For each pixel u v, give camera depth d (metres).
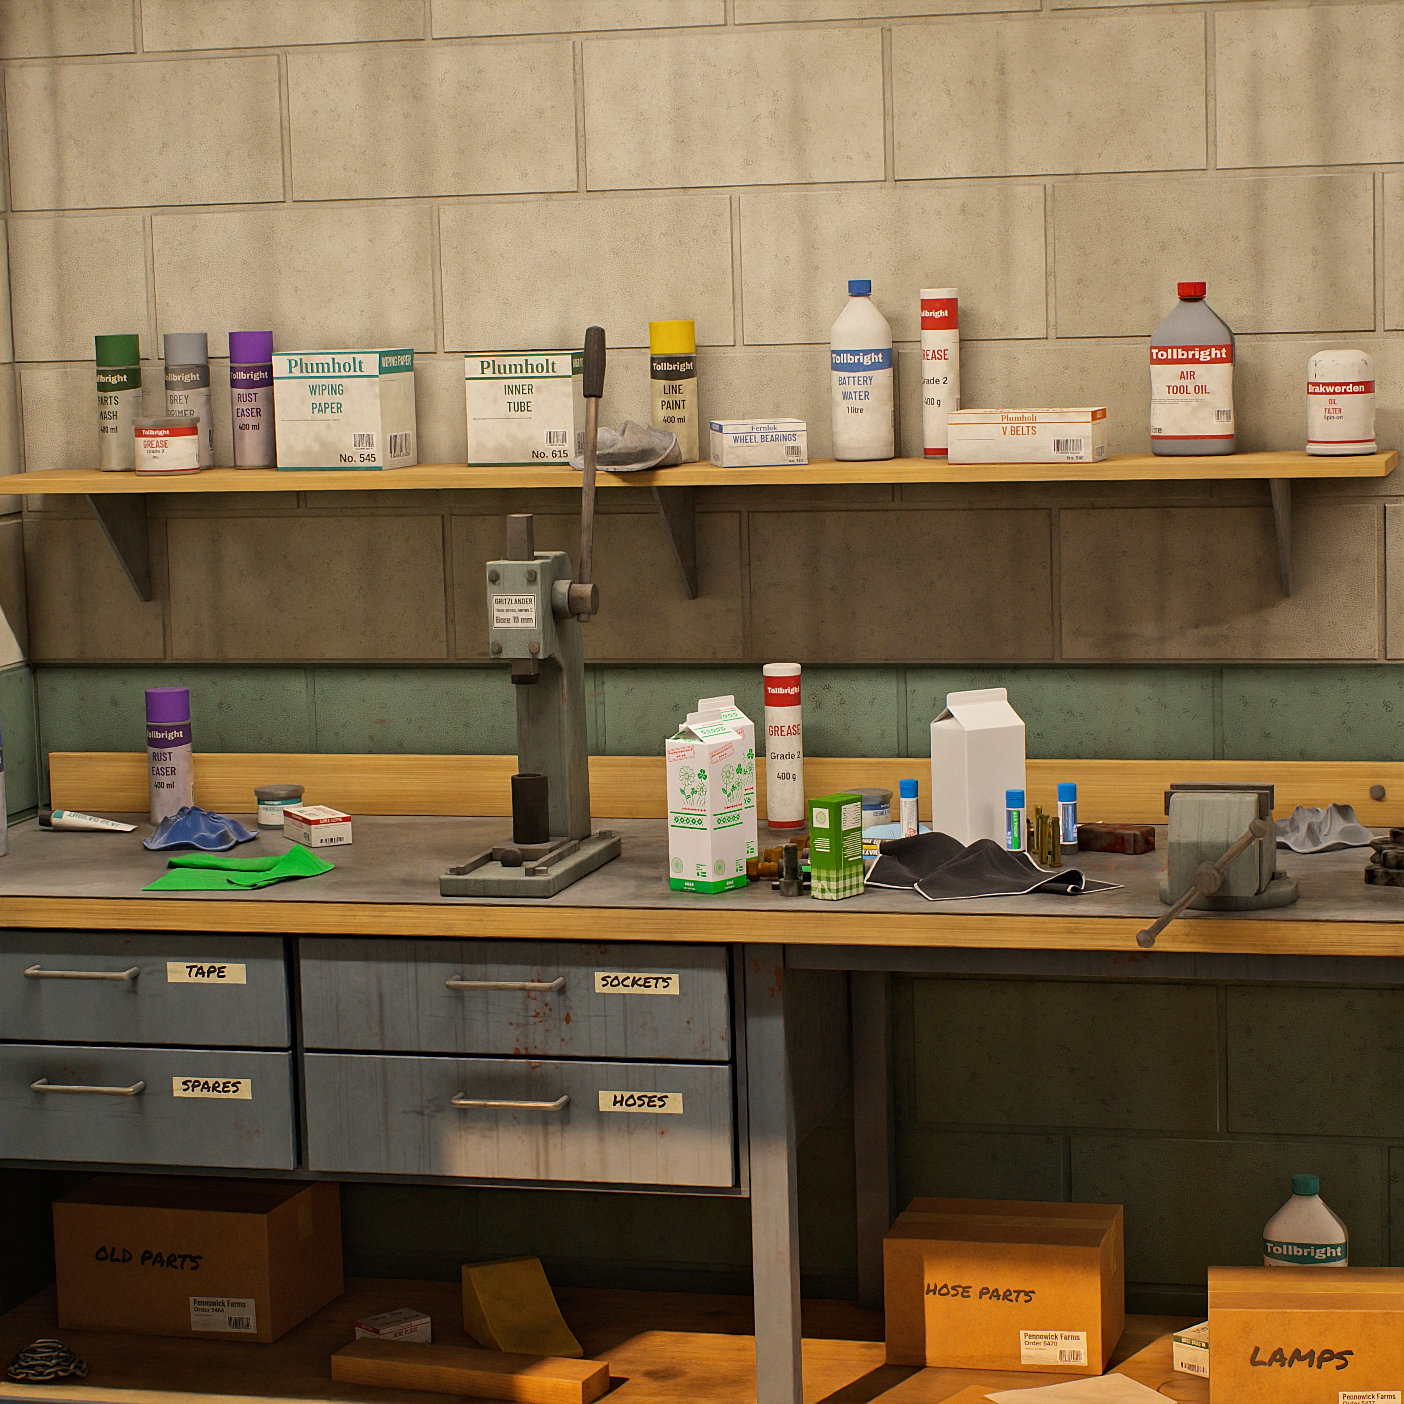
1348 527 4.932
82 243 5.357
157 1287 5.148
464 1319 5.126
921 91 5.005
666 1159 4.575
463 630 5.282
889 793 5.024
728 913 4.498
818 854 4.525
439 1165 4.657
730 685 5.189
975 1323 4.881
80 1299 5.190
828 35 5.028
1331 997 5.024
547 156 5.155
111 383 5.273
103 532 5.409
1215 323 4.847
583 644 5.237
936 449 4.981
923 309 4.968
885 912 4.447
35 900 4.742
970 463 4.840
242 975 4.693
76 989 4.757
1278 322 4.920
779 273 5.091
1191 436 4.865
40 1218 5.507
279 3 5.229
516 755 5.276
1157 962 4.407
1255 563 4.971
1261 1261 5.098
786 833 5.051
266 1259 5.089
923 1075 5.190
